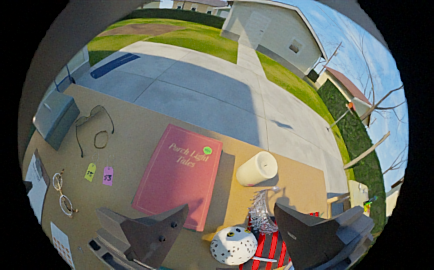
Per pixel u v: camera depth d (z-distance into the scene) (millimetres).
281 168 399
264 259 186
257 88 2324
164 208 186
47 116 117
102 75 1309
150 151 298
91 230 115
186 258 170
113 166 238
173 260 158
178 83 1654
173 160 245
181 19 6826
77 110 241
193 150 272
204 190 229
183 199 207
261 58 4261
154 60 1891
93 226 126
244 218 268
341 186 1625
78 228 92
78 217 112
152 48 2217
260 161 274
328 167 1770
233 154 373
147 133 323
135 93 1321
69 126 212
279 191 342
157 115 367
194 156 265
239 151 386
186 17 6670
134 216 194
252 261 186
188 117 1360
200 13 6340
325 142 2290
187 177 235
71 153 188
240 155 378
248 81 2378
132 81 1425
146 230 51
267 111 1943
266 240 232
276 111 2060
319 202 356
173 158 248
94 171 205
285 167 408
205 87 1775
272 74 3342
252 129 1568
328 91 4689
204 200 218
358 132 2528
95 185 189
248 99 1950
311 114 2840
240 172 314
